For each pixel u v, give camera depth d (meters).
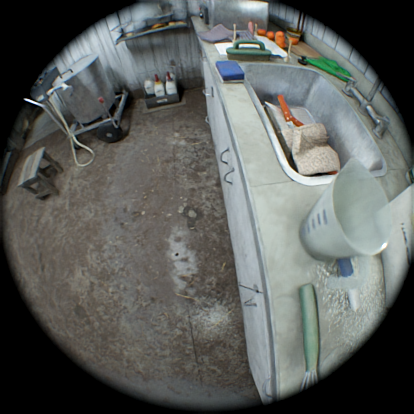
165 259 1.178
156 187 1.384
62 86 0.846
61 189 1.452
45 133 1.887
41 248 1.222
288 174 0.352
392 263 0.226
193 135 1.561
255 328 0.547
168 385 0.800
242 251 0.702
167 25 1.030
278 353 0.226
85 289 1.093
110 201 1.363
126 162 1.498
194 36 1.265
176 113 1.693
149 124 1.659
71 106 1.118
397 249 0.215
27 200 1.449
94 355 0.869
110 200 1.366
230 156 0.672
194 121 1.630
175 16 1.020
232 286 1.091
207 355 0.909
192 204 1.316
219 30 0.643
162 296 1.082
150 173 1.436
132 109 1.788
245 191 0.370
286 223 0.317
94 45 1.060
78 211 1.347
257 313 0.501
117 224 1.286
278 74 0.575
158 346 0.939
